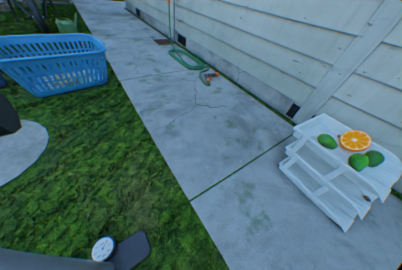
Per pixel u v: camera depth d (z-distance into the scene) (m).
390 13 0.671
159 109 1.086
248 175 0.797
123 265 0.484
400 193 0.826
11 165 0.671
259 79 1.316
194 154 0.849
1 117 0.084
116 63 1.515
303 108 1.094
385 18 0.688
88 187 0.654
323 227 0.659
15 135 0.779
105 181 0.681
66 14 2.469
